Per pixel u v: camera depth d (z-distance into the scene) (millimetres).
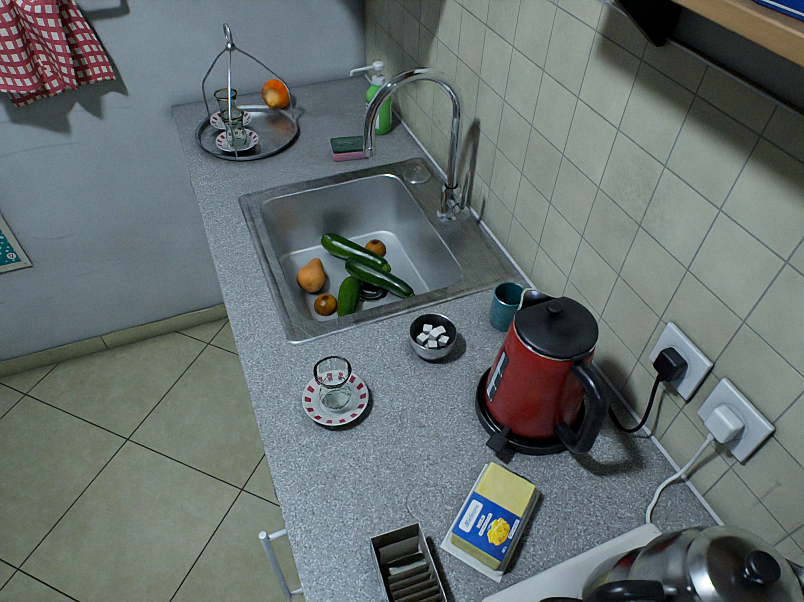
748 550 477
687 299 770
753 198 637
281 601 1560
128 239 1860
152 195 1786
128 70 1510
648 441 916
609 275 913
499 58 1043
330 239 1417
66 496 1746
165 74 1553
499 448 855
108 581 1583
